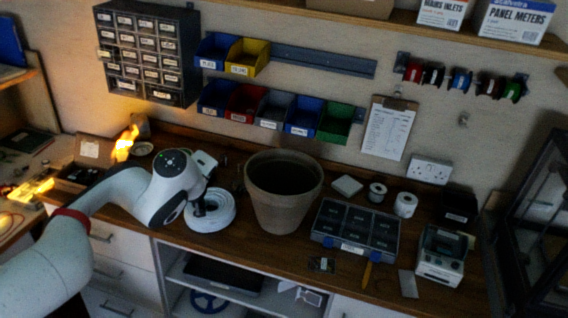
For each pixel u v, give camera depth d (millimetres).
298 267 1094
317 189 1074
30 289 537
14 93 1772
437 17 949
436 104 1241
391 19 985
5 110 1800
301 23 1229
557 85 1097
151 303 1446
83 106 1742
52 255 580
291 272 1077
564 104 1119
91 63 1586
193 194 880
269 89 1379
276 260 1109
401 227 1266
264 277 1347
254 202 1126
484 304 1033
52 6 1484
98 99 1688
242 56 1336
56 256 582
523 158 1251
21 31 1605
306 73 1320
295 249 1150
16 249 1332
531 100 1143
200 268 1402
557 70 1058
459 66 1154
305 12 1001
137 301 1473
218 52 1356
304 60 1293
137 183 782
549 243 1081
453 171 1357
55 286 565
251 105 1416
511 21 891
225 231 1189
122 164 800
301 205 1067
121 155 1449
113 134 1784
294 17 1225
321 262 1106
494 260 1180
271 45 1290
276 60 1314
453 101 1218
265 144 1545
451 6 923
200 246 1131
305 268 1093
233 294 1325
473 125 1242
